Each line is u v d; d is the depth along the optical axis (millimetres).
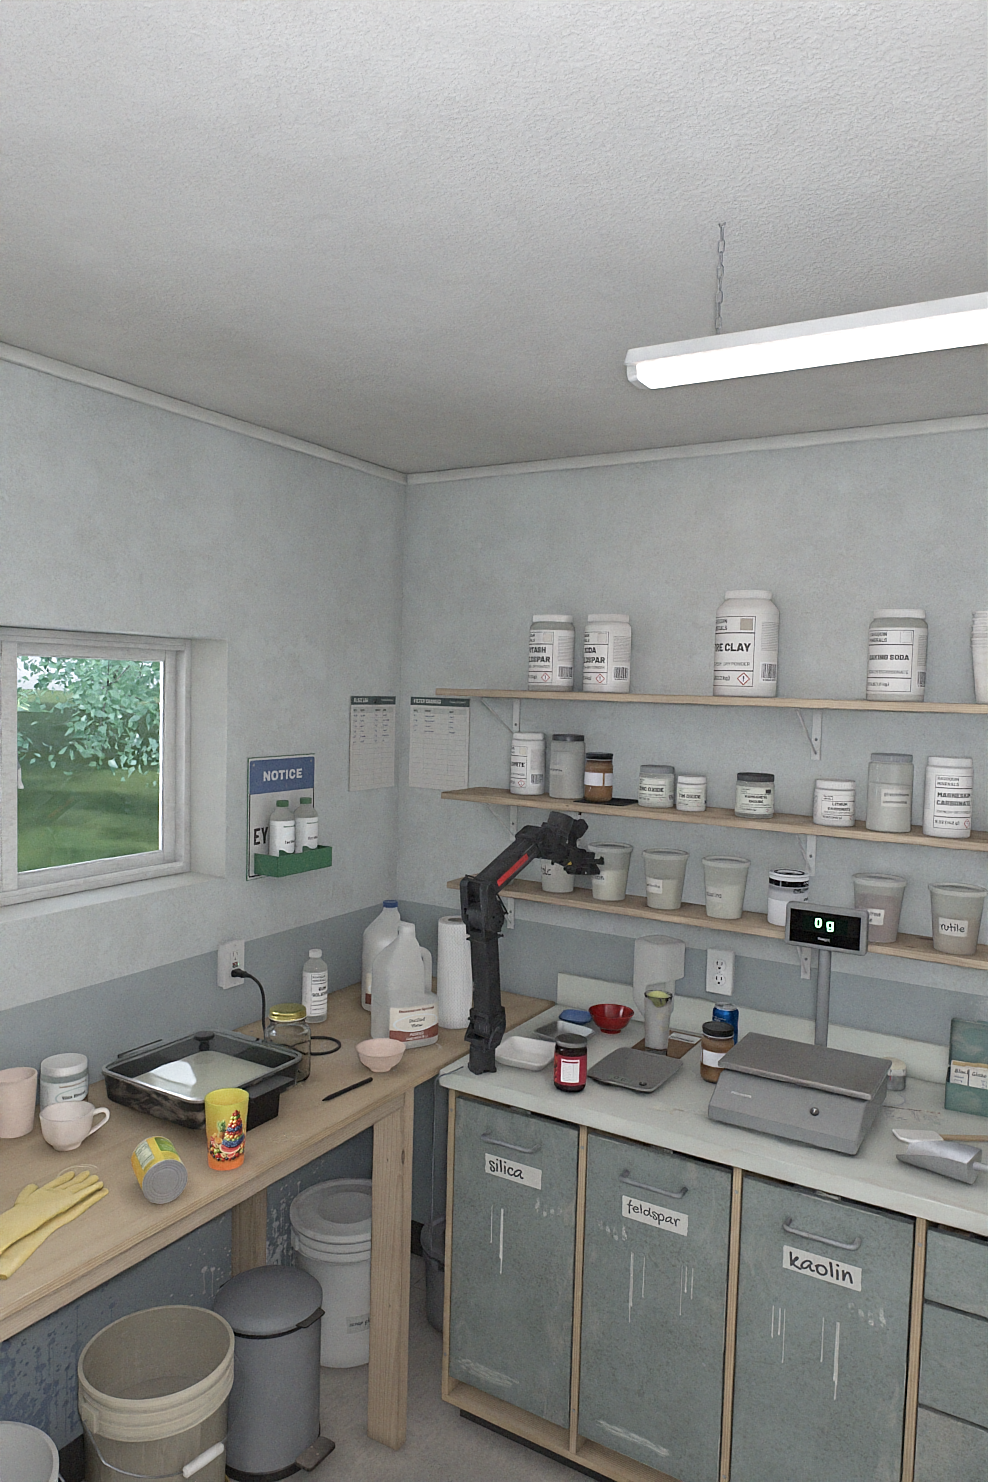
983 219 1339
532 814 2907
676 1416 2104
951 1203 1797
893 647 2222
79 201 1356
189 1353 2169
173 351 1973
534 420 2414
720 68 1029
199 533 2406
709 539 2605
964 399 2151
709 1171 2045
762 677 2398
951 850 2336
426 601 3070
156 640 2468
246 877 2596
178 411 2310
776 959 2557
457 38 992
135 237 1463
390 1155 2336
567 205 1331
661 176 1249
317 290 1644
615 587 2746
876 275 1527
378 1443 2384
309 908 2820
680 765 2670
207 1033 2101
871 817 2254
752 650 2390
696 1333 2073
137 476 2244
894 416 2297
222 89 1089
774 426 2411
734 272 1530
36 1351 2141
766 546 2530
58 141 1204
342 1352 2638
